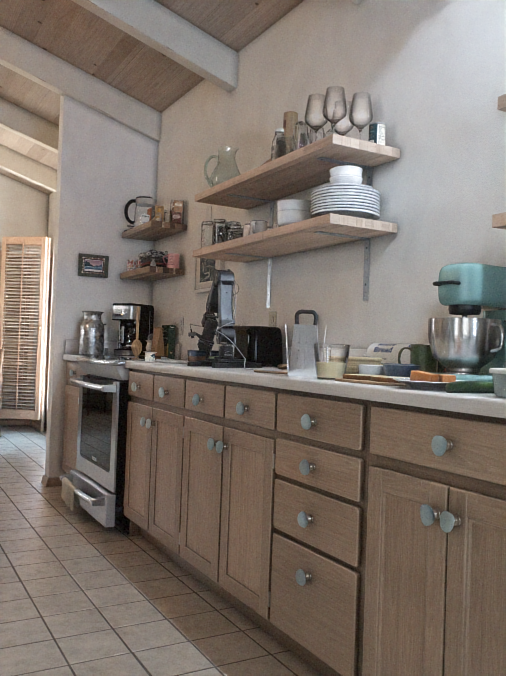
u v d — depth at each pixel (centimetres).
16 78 513.6
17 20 429.6
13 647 218.7
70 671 204.2
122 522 349.6
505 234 217.9
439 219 244.1
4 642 222.1
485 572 143.1
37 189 792.0
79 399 412.3
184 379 286.6
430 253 247.4
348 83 296.0
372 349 250.6
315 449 198.8
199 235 429.2
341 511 186.5
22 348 781.6
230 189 326.9
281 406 216.3
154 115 495.8
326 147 253.9
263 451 225.2
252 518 231.6
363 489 181.8
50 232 785.9
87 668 206.4
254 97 371.8
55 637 227.2
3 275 737.6
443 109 244.6
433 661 154.1
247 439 235.2
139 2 362.6
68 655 214.5
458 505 149.4
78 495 362.9
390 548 169.5
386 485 170.6
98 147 479.9
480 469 144.3
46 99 535.1
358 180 261.9
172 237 469.2
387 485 170.3
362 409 181.0
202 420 273.0
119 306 465.8
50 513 390.3
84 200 475.0
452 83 241.2
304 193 323.5
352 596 180.8
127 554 319.5
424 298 249.2
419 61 256.7
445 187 242.1
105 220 482.5
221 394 254.3
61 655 214.3
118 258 487.2
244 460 238.2
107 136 483.1
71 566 299.6
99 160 480.3
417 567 160.9
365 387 176.6
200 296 424.1
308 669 210.8
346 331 290.1
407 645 162.8
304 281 320.4
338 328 295.2
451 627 149.7
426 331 247.6
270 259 348.4
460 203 235.5
